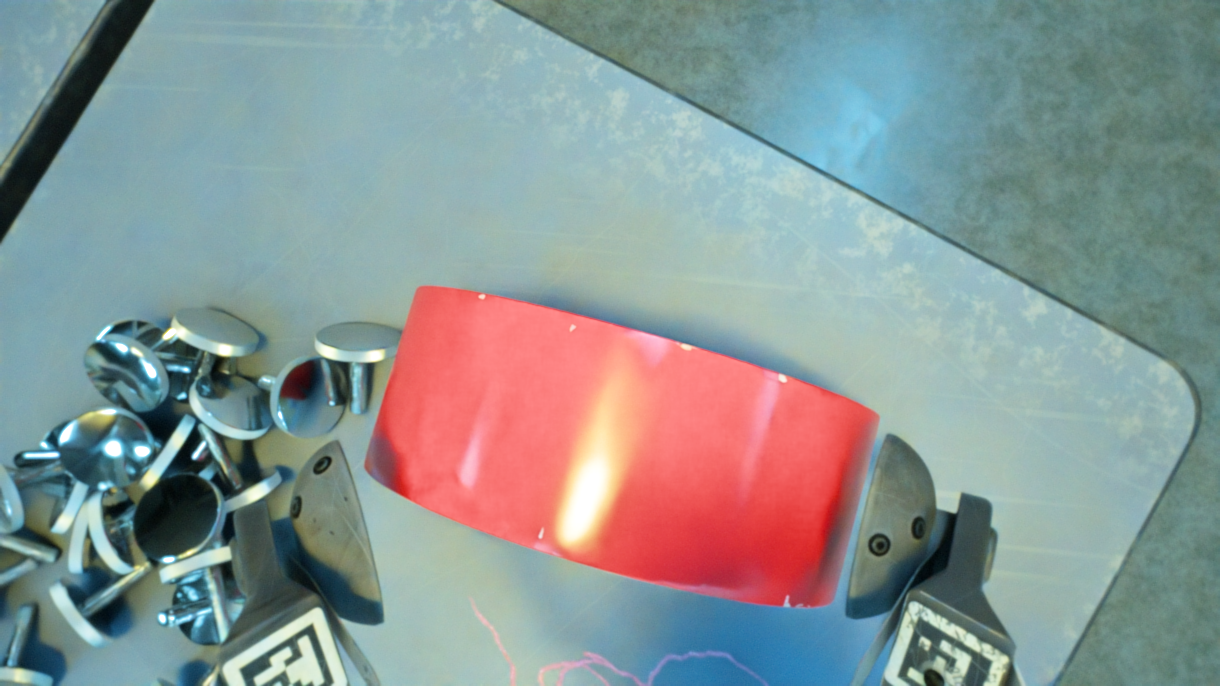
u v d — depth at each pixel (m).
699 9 1.094
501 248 0.313
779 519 0.179
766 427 0.176
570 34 1.110
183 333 0.293
